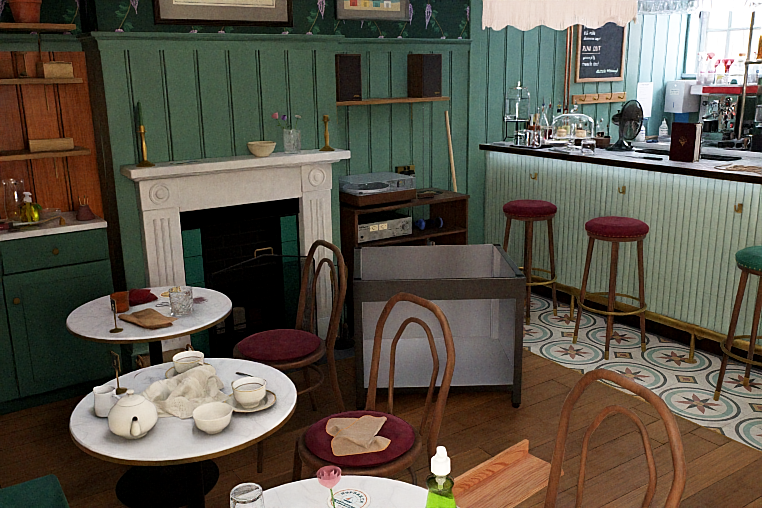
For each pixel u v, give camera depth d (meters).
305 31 4.020
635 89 6.218
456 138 5.225
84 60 3.744
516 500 2.731
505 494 2.763
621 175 4.409
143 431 1.757
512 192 5.230
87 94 3.785
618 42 5.961
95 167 3.880
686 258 4.127
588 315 4.761
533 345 4.269
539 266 5.115
